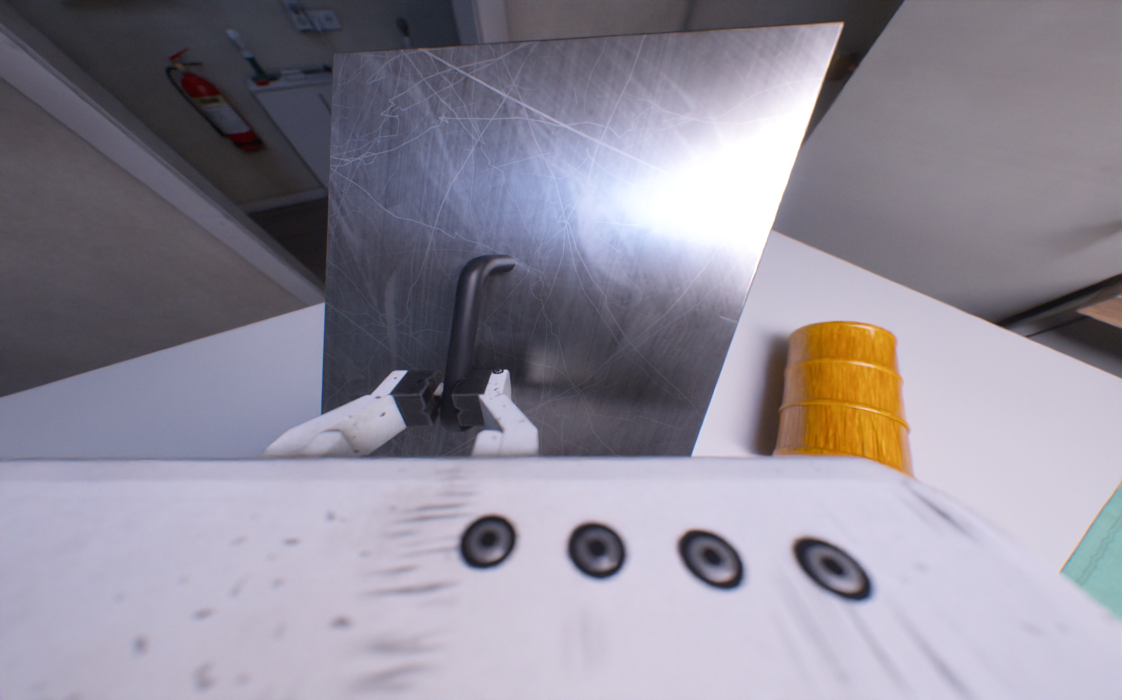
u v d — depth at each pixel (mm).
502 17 860
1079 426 327
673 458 60
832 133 573
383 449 146
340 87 119
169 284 1053
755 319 439
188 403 372
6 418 365
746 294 98
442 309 125
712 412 348
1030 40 380
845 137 562
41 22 1379
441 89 110
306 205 2369
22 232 802
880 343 307
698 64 90
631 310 107
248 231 1027
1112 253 413
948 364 382
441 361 130
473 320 96
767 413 345
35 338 1009
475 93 107
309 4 1658
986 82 419
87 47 1477
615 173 101
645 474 55
